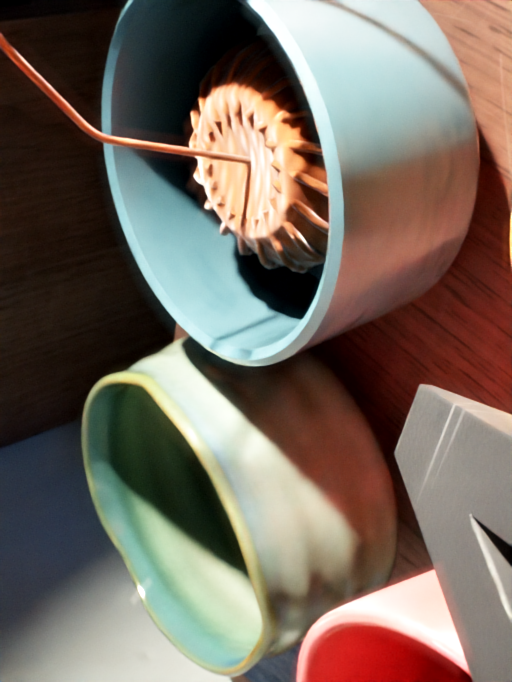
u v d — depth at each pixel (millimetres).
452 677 259
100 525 586
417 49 223
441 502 94
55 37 436
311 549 286
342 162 204
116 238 548
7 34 419
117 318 594
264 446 285
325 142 203
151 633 532
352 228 211
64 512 589
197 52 282
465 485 90
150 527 380
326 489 288
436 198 228
